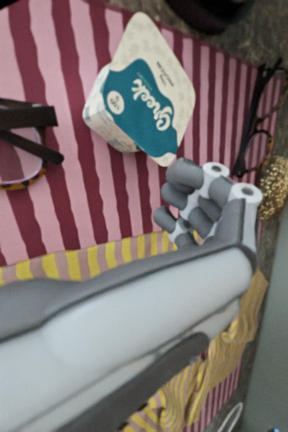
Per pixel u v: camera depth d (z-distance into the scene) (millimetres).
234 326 412
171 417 352
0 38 119
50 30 133
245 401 830
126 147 168
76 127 161
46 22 131
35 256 167
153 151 149
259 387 763
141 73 129
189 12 183
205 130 255
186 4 176
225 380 580
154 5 173
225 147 291
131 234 225
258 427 842
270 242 515
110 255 212
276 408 743
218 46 233
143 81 131
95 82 153
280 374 682
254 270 51
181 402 393
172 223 106
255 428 856
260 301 584
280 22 298
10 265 156
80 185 175
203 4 184
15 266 158
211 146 271
